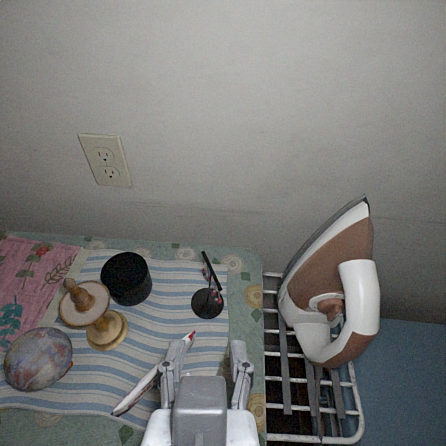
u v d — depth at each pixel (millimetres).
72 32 353
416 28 326
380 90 381
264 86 388
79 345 456
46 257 549
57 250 560
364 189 519
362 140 441
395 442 619
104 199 588
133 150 487
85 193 578
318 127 429
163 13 331
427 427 638
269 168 497
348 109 404
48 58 379
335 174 497
